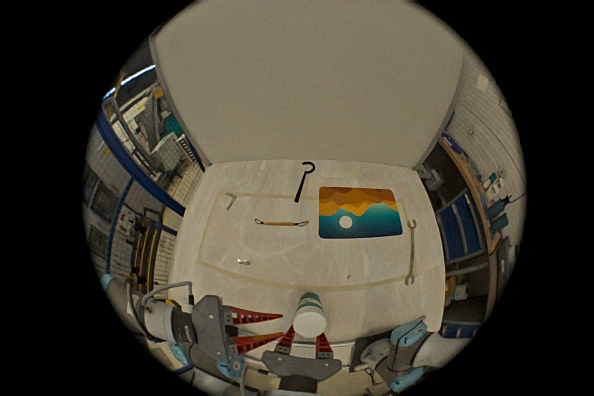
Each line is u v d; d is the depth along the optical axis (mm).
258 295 304
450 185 864
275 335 119
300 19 109
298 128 472
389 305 248
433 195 1057
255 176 572
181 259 343
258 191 524
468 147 488
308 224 437
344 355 158
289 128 473
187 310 213
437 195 1051
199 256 363
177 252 358
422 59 114
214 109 367
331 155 583
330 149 553
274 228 433
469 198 369
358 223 425
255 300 294
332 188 512
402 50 126
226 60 204
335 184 525
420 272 286
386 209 445
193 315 65
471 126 352
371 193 490
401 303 240
